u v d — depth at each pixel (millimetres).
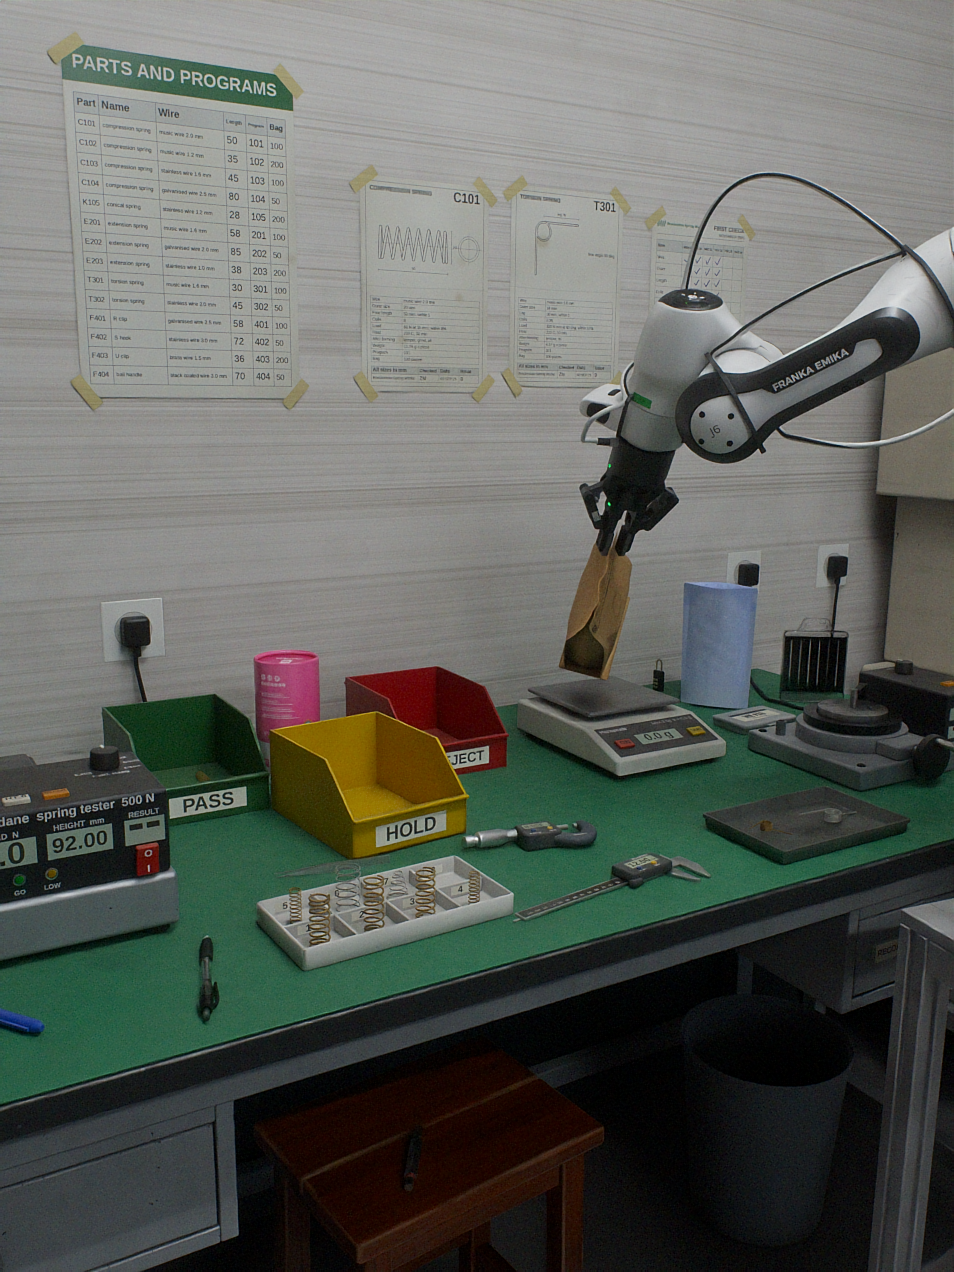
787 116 1958
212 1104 924
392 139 1612
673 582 2024
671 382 1297
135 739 1497
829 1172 1957
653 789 1478
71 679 1527
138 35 1422
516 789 1473
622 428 1360
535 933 1079
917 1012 1192
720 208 1923
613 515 1441
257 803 1387
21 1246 870
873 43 2025
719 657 1843
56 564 1490
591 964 1070
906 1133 1221
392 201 1628
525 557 1856
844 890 1236
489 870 1221
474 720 1623
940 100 2133
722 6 1850
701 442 1226
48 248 1416
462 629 1821
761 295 2003
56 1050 880
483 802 1425
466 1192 1242
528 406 1806
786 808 1409
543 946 1054
